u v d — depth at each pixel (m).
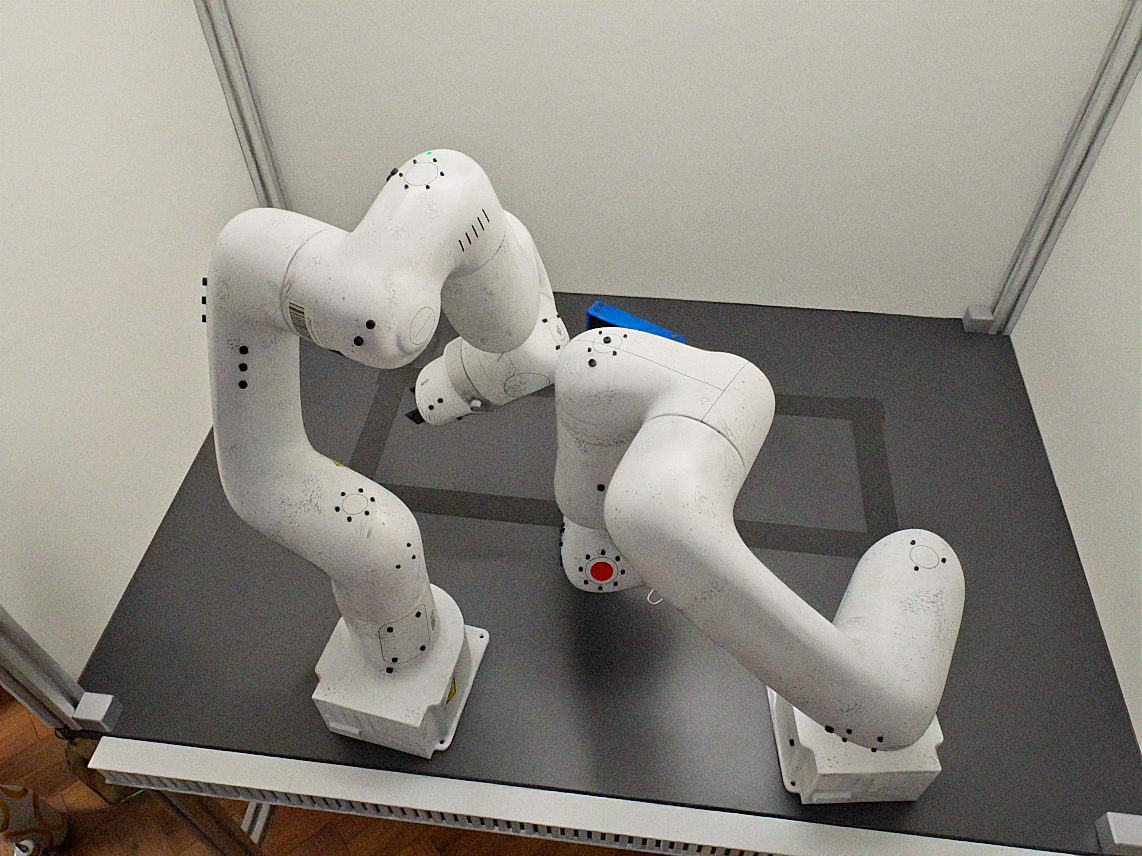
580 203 1.156
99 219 0.853
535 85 1.040
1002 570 0.947
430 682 0.791
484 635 0.899
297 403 0.713
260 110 1.102
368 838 1.454
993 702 0.848
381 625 0.728
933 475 1.035
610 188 1.133
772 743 0.825
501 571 0.956
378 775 0.814
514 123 1.081
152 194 0.937
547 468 1.052
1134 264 0.894
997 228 1.107
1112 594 0.884
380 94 1.074
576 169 1.118
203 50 1.014
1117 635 0.869
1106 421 0.923
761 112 1.031
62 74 0.785
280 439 0.699
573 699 0.857
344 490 0.676
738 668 0.876
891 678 0.559
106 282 0.872
